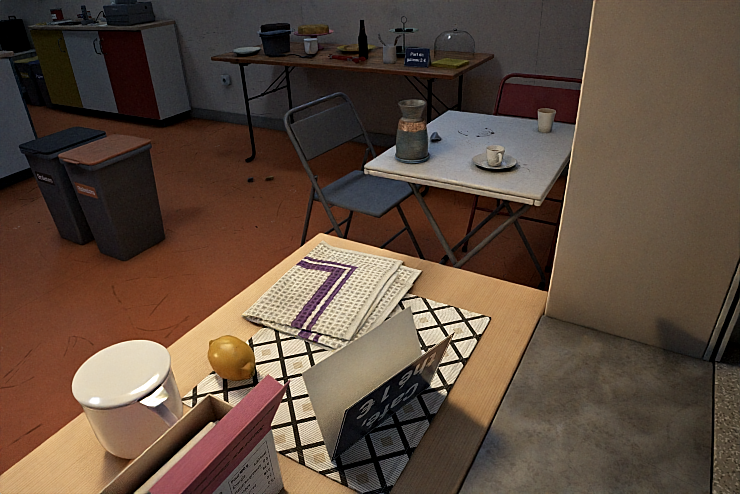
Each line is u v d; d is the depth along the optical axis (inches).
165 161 155.09
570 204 24.37
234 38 169.52
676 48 19.30
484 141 75.30
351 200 83.61
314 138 83.02
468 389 23.37
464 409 22.36
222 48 174.08
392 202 82.43
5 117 137.84
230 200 128.47
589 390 22.98
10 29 219.36
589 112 22.05
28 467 20.21
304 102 167.08
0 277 100.60
